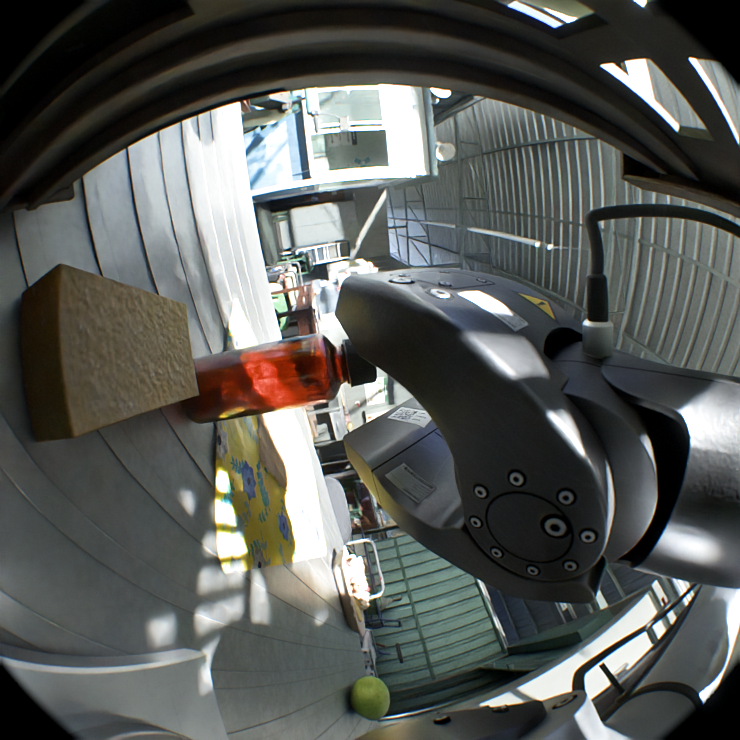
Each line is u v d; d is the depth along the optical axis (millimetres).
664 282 1783
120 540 69
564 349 83
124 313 73
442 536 82
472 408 59
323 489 790
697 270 1274
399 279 82
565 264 3380
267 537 232
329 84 50
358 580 529
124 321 73
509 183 3853
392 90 2151
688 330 1590
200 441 165
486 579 71
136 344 80
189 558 111
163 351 99
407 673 2174
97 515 62
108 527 66
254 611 154
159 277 134
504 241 4770
